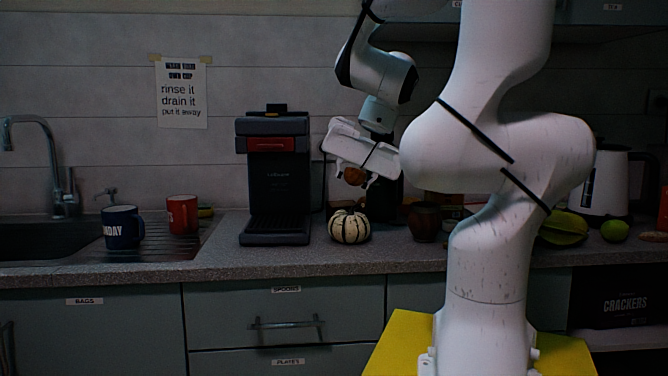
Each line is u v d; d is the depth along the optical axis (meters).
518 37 0.489
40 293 0.891
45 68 1.266
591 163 0.533
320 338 0.970
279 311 0.949
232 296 0.932
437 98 0.558
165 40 1.282
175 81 1.305
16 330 0.901
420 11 0.742
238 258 0.952
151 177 1.354
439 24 1.076
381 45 1.343
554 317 1.017
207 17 1.281
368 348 0.986
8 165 1.307
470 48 0.519
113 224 0.981
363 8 0.796
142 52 1.282
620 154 1.154
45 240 1.259
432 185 0.557
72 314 0.906
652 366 1.282
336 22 1.318
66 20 1.247
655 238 1.053
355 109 1.373
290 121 0.991
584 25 1.102
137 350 0.935
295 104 1.353
